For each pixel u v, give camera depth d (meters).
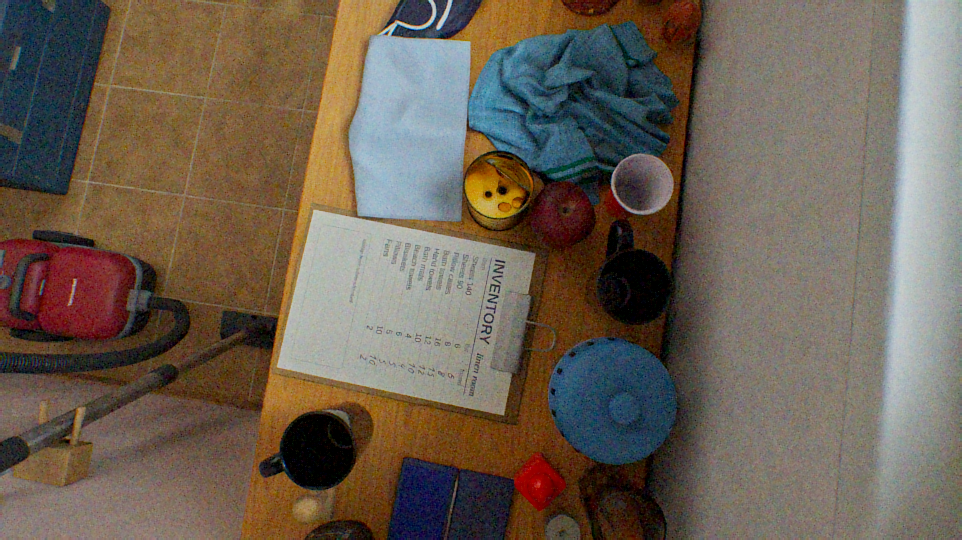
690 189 0.652
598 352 0.506
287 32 1.639
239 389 1.532
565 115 0.653
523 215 0.631
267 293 1.561
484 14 0.682
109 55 1.644
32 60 1.412
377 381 0.634
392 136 0.643
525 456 0.626
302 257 0.650
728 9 0.606
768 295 0.426
